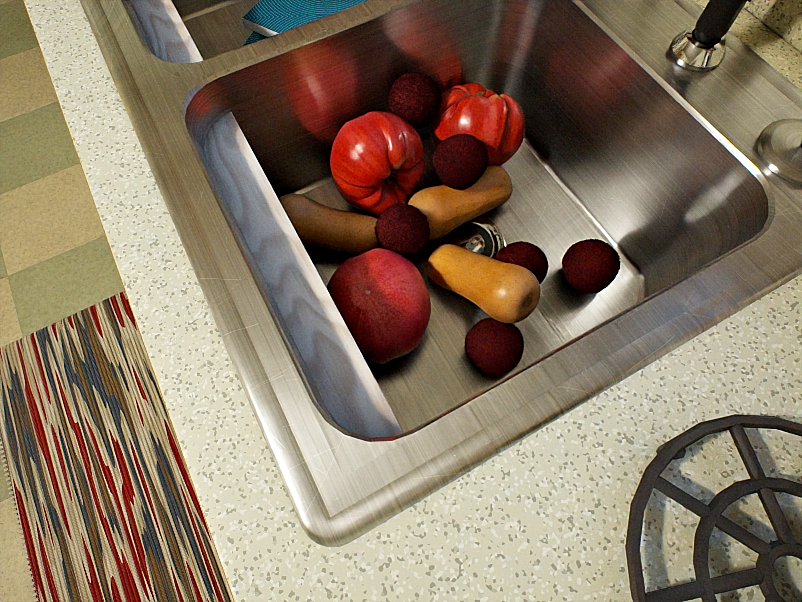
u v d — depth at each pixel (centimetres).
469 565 28.6
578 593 28.0
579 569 28.5
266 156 54.7
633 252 55.7
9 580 109.0
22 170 155.3
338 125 56.3
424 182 61.8
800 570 28.3
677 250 49.8
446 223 54.4
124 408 123.6
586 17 47.9
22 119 164.0
